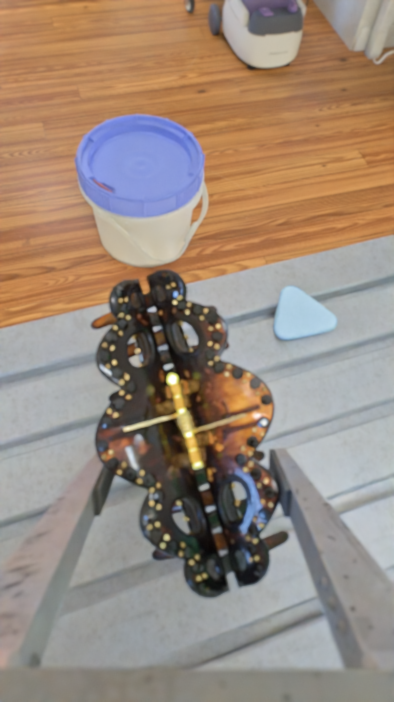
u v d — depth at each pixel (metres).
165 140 1.169
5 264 1.256
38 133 1.505
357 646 0.087
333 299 0.327
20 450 0.266
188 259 1.297
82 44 1.747
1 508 0.240
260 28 1.585
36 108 1.562
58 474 0.249
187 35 1.811
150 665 0.222
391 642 0.087
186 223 1.211
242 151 1.517
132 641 0.216
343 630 0.094
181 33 1.816
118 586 0.237
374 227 1.391
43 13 1.830
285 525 0.255
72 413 0.266
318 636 0.221
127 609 0.222
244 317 0.310
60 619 0.218
